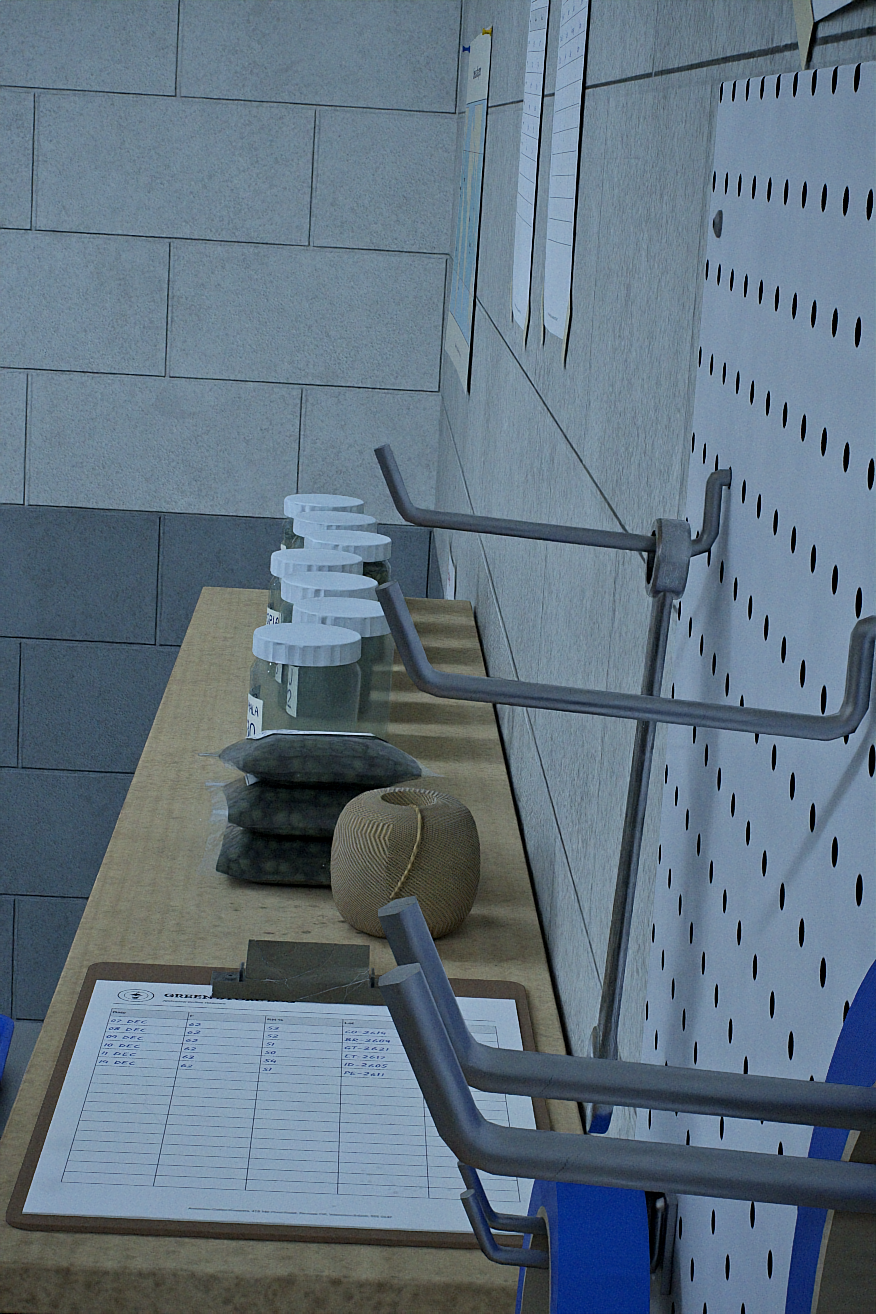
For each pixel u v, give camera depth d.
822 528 0.524
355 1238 0.997
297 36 3.563
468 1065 0.268
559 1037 1.242
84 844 3.805
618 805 1.094
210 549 3.715
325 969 1.279
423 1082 0.245
